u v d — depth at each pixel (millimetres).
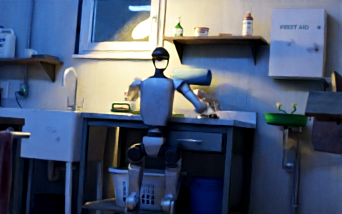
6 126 2444
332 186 3523
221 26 3874
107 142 4155
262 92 3736
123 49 4156
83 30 4299
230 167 3190
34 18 4483
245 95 3779
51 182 4321
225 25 3863
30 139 3687
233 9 3848
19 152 2513
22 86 4425
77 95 4278
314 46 3472
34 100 4430
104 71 4202
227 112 3794
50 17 4423
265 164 3697
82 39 4292
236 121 3232
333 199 3516
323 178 3548
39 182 4364
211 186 3402
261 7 3773
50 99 4372
